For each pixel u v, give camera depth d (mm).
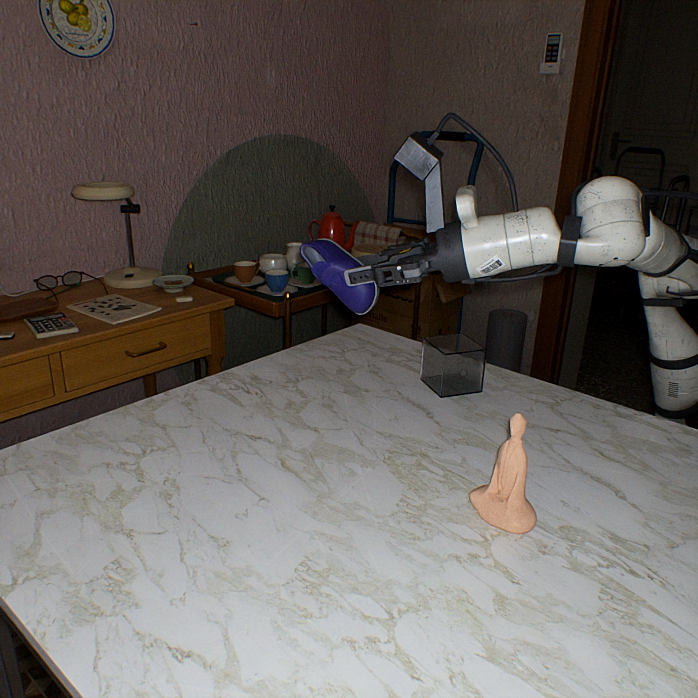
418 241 820
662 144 3845
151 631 547
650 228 774
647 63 3784
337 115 2358
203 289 1701
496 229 752
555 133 2123
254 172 2135
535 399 1003
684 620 577
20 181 1586
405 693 497
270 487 755
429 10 2310
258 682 503
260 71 2044
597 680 513
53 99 1593
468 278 791
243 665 517
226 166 2043
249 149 2094
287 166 2239
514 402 991
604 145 4054
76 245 1738
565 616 577
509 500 686
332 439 866
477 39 2218
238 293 1687
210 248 2082
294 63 2139
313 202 2385
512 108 2199
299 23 2110
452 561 642
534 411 964
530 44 2101
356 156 2497
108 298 1586
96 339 1368
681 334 1038
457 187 2426
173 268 1995
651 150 3675
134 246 1872
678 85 3701
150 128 1810
